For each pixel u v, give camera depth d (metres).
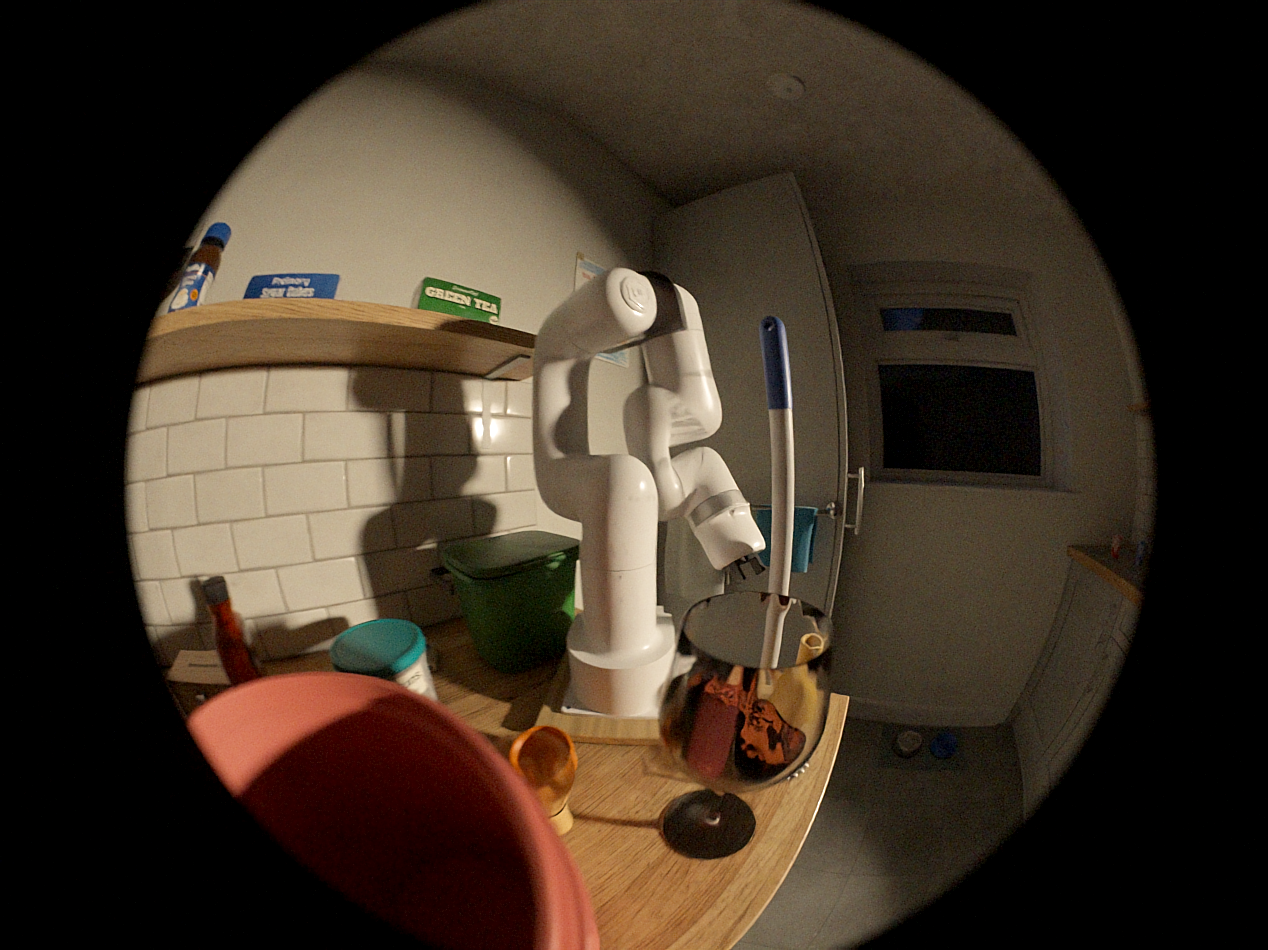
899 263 0.761
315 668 0.230
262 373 0.196
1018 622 0.509
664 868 0.101
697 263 0.815
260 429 0.209
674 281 0.874
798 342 0.672
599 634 0.289
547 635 0.396
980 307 0.649
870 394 1.067
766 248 0.674
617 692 0.267
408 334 0.290
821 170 0.647
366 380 0.349
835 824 0.447
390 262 0.334
